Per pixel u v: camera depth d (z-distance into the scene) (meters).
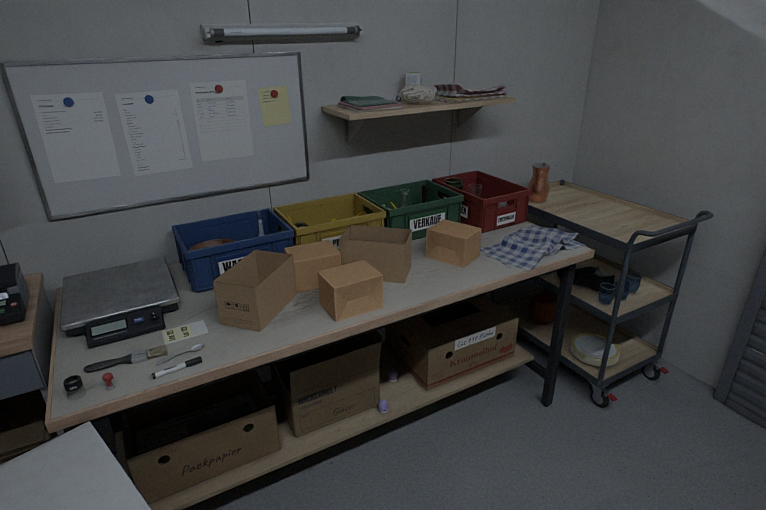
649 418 2.401
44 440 1.636
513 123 2.690
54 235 1.793
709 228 2.438
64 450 1.135
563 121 2.876
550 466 2.147
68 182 1.744
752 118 2.175
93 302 1.622
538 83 2.675
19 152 1.652
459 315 2.787
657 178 2.617
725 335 2.484
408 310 1.680
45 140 1.666
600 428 2.345
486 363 2.425
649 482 2.067
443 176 2.584
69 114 1.672
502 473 2.117
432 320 2.696
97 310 1.576
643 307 2.320
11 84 1.568
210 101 1.877
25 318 1.519
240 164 2.022
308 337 1.531
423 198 2.410
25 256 1.772
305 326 1.587
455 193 2.286
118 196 1.840
